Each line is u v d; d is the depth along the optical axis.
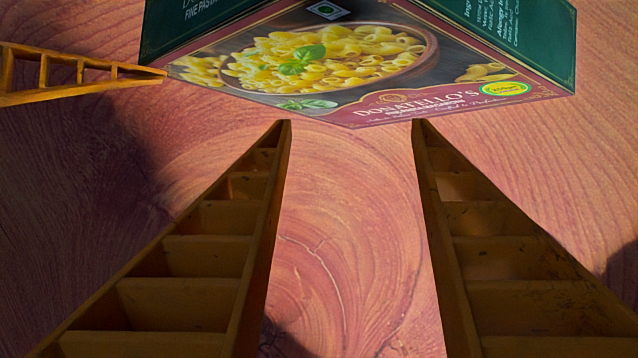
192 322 0.093
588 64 0.450
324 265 0.479
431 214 0.110
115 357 0.080
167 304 0.091
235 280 0.089
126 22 0.532
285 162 0.134
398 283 0.466
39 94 0.192
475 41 0.160
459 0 0.151
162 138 0.517
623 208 0.438
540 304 0.087
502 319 0.090
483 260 0.099
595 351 0.075
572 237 0.443
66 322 0.081
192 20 0.180
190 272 0.103
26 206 0.539
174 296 0.089
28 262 0.534
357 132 0.482
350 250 0.476
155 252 0.098
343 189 0.481
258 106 0.501
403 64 0.185
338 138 0.485
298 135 0.492
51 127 0.540
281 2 0.143
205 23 0.172
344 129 0.485
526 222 0.101
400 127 0.475
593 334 0.088
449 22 0.148
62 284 0.525
